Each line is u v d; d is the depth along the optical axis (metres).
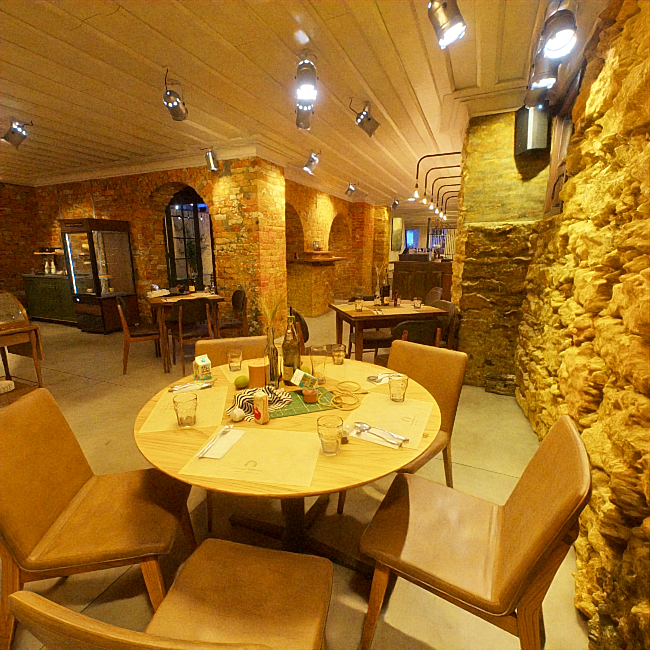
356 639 1.240
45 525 1.133
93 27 2.170
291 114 3.558
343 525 1.746
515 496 1.169
